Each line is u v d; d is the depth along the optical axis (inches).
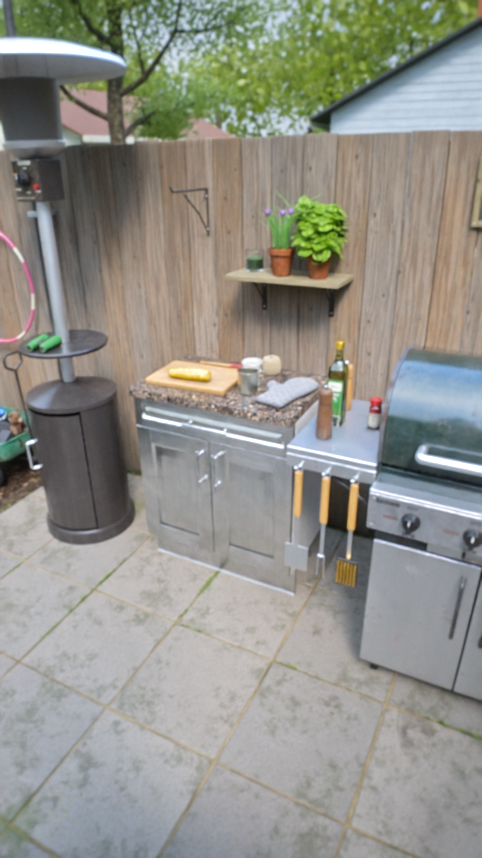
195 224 98.31
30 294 124.64
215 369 91.57
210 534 94.10
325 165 83.97
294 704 75.01
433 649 70.57
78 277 115.88
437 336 86.62
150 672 80.26
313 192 86.49
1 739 70.54
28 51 67.04
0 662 82.07
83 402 97.47
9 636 86.75
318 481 94.26
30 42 68.30
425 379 60.22
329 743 69.63
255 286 97.81
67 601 93.84
